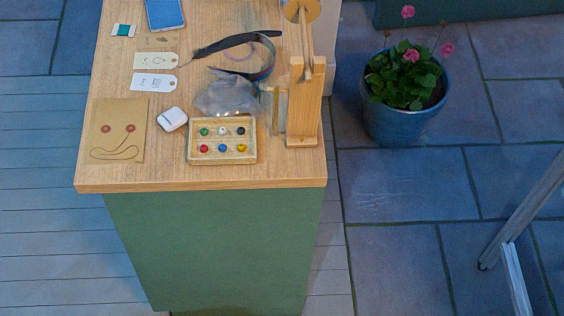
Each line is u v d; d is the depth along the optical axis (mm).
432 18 2448
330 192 2039
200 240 1334
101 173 1124
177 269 1464
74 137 2139
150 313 1791
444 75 2006
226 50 1306
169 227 1273
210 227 1283
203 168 1136
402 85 1819
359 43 2432
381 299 1833
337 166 2103
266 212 1238
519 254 1928
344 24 2490
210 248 1372
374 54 2030
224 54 1298
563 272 1897
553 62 2400
